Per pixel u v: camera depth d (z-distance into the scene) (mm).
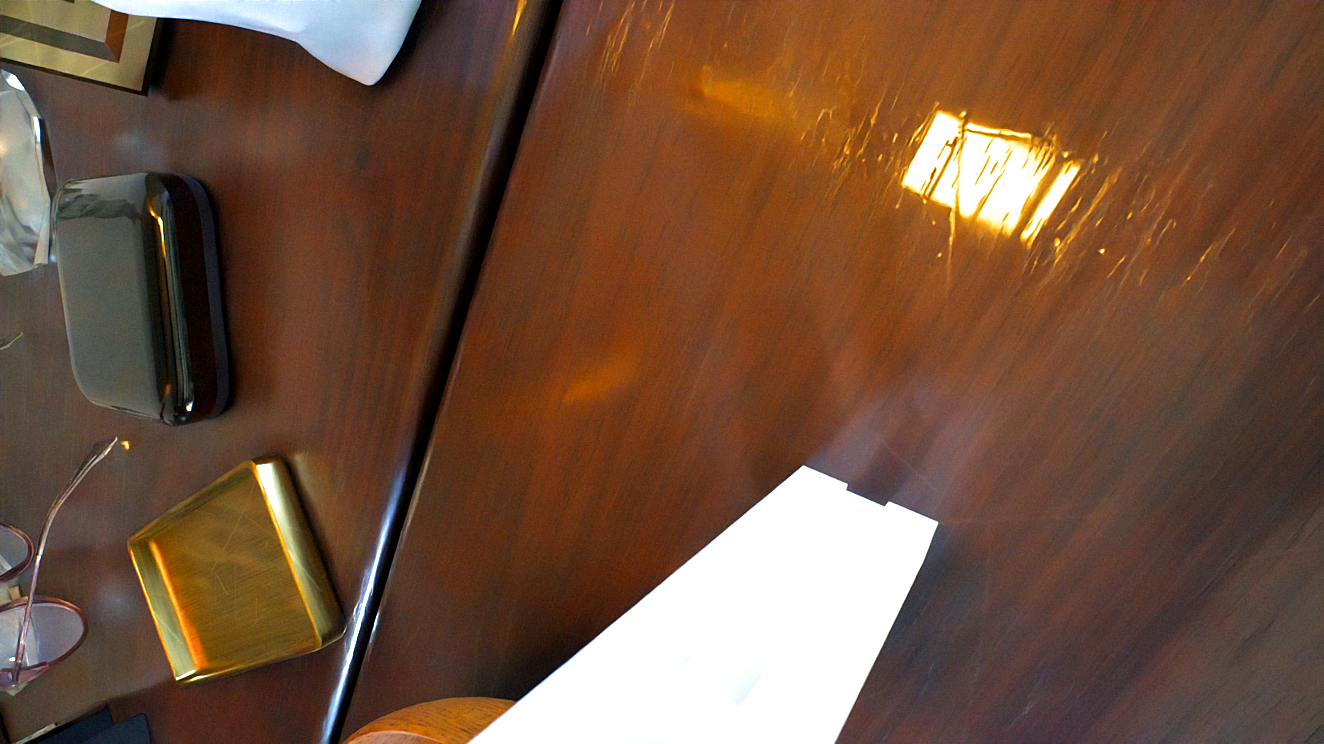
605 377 189
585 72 178
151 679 368
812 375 159
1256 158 115
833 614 110
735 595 110
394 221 221
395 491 245
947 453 147
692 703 92
